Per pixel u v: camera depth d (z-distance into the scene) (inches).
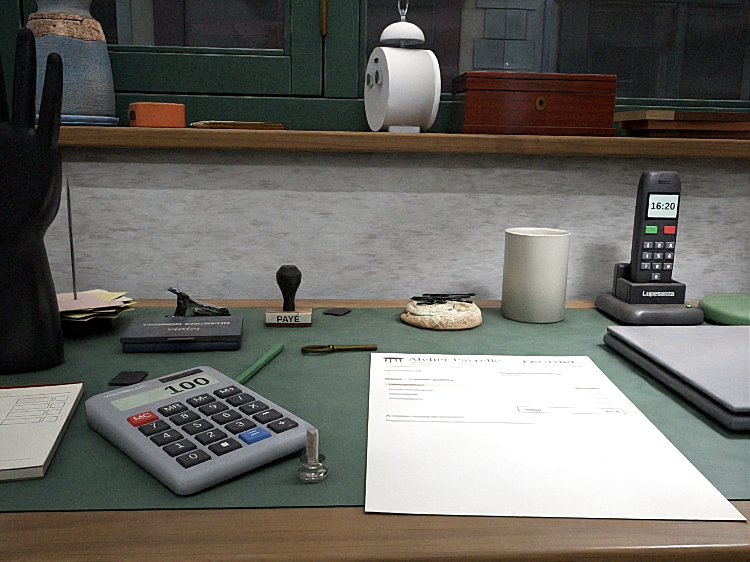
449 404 21.36
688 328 27.71
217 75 39.45
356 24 39.32
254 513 14.93
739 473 17.25
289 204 36.21
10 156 22.47
